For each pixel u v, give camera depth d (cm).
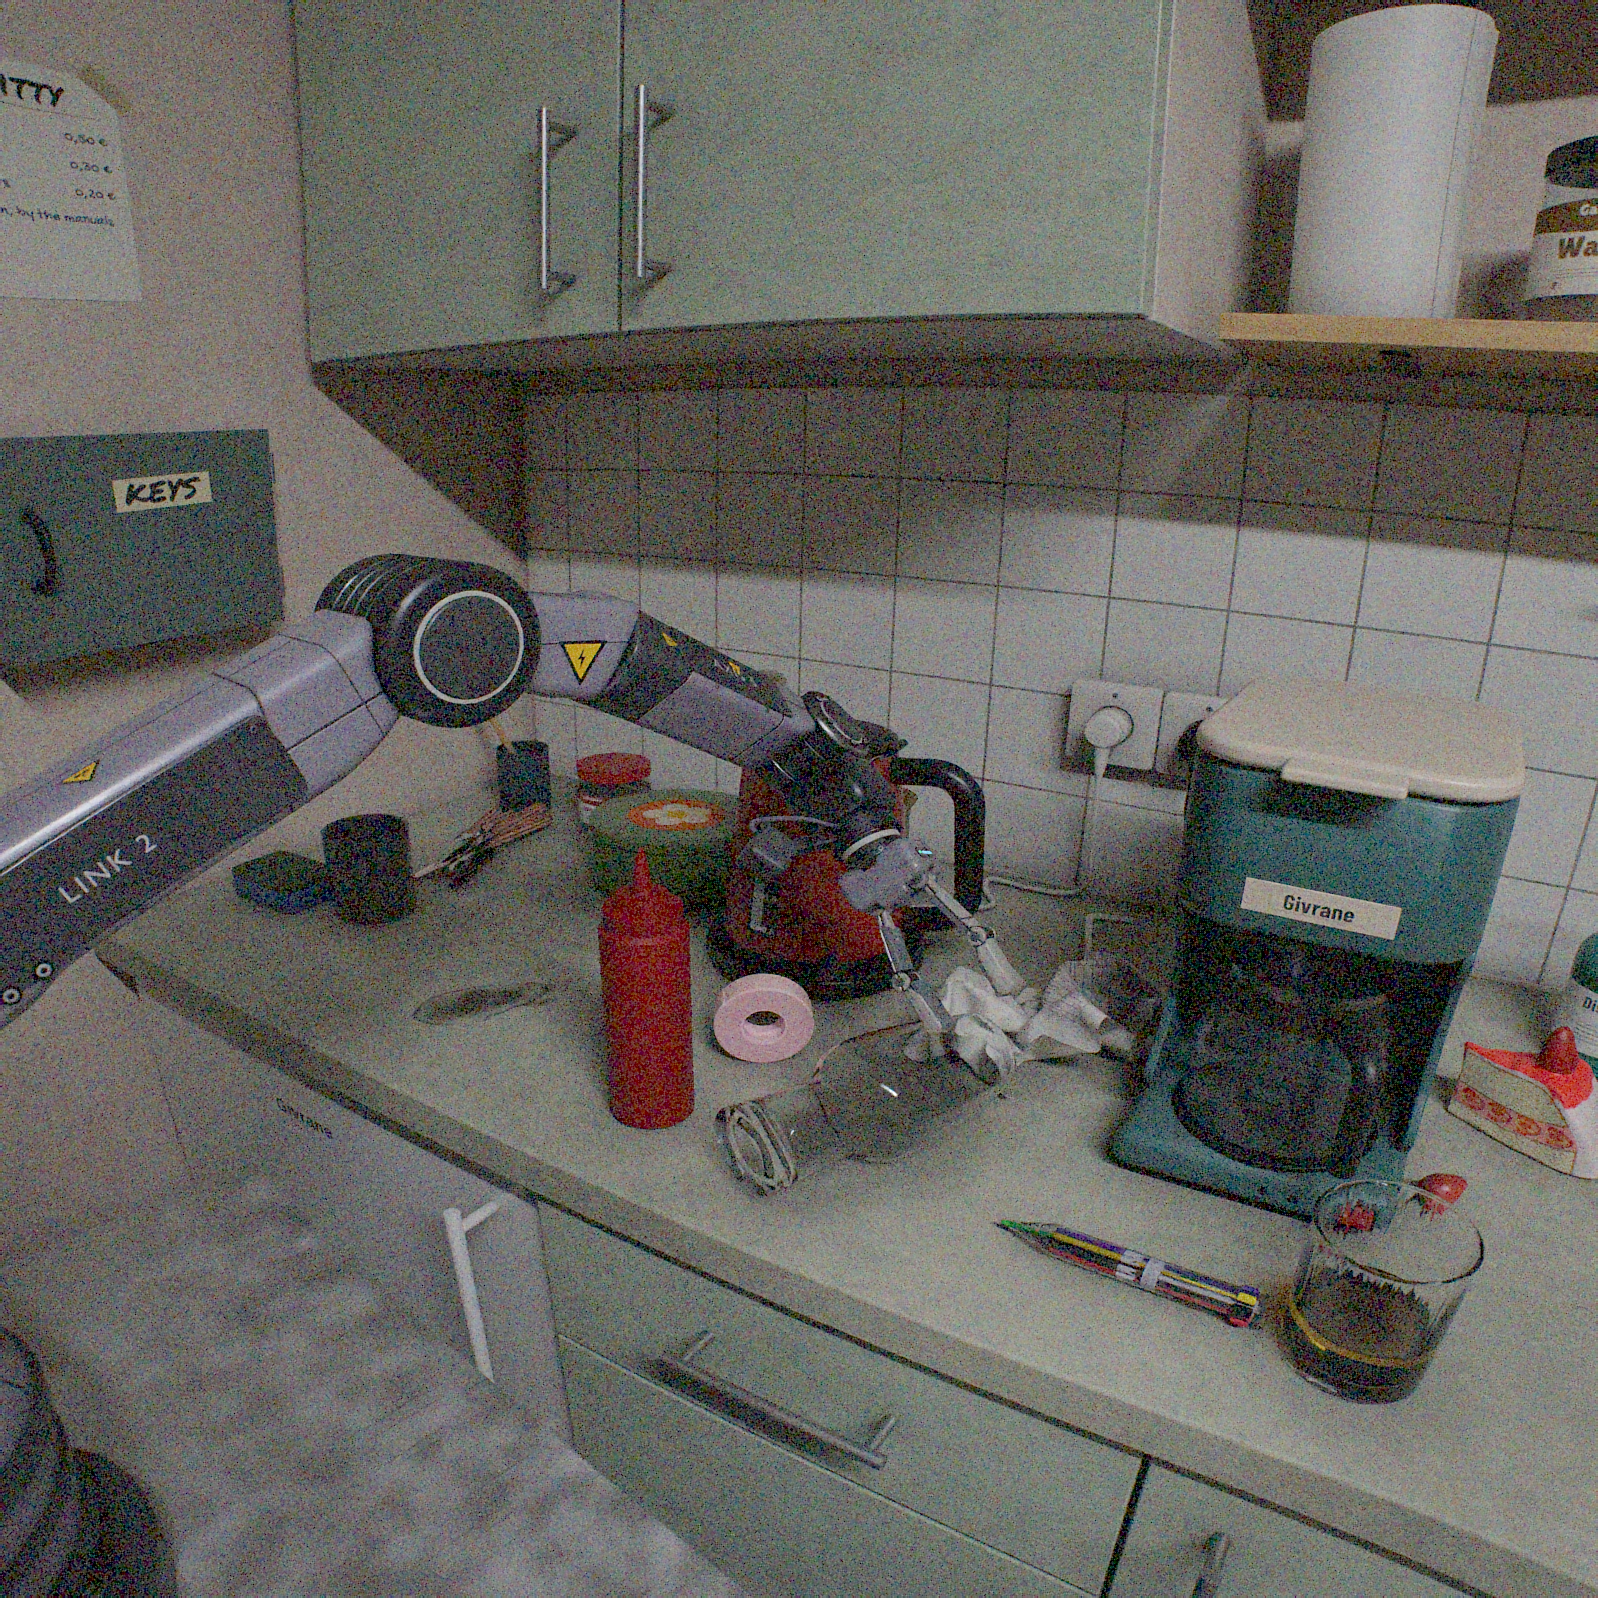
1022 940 99.4
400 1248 87.0
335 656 43.5
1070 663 103.9
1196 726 95.2
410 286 91.4
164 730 40.3
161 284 89.8
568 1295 73.0
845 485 110.2
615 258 79.7
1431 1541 42.6
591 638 53.3
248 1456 55.3
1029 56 60.0
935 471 104.8
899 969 65.6
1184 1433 47.8
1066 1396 50.9
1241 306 82.3
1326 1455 45.3
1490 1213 61.4
